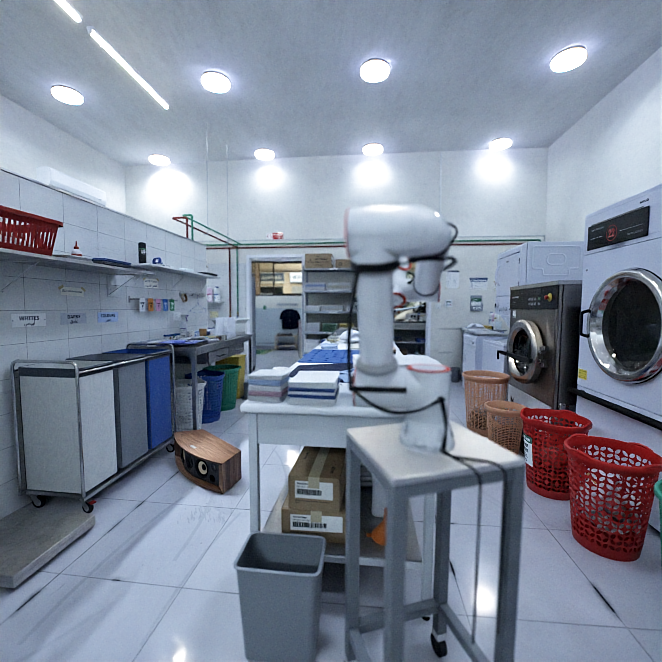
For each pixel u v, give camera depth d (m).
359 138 5.189
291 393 1.317
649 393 1.875
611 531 1.632
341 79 3.831
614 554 1.626
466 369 4.946
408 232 0.731
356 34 3.186
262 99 4.209
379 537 1.453
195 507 2.076
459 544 1.757
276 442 1.343
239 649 1.204
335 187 5.818
